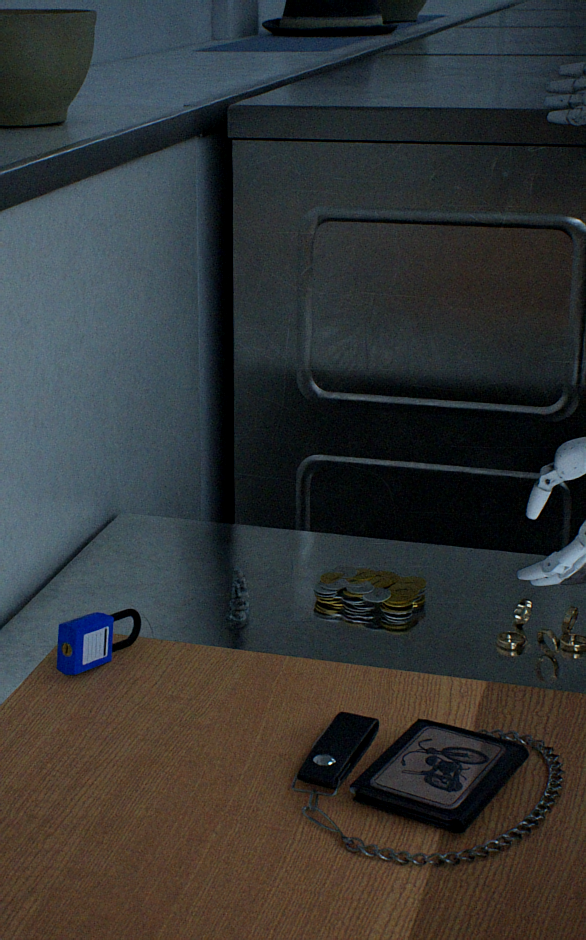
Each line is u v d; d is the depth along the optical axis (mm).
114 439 1489
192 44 2673
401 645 1207
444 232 1617
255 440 1767
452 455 1697
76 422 1388
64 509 1380
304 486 1764
